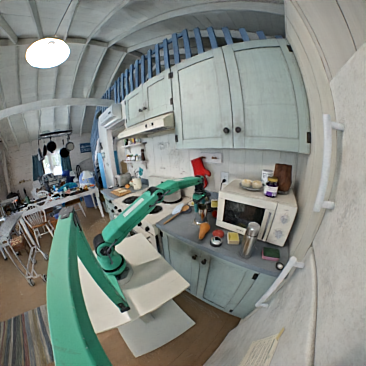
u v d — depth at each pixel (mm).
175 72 761
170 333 617
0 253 744
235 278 595
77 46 1444
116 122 2150
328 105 147
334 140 162
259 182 676
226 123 665
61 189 2500
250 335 209
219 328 610
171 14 736
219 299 733
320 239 162
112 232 455
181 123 875
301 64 213
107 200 1792
